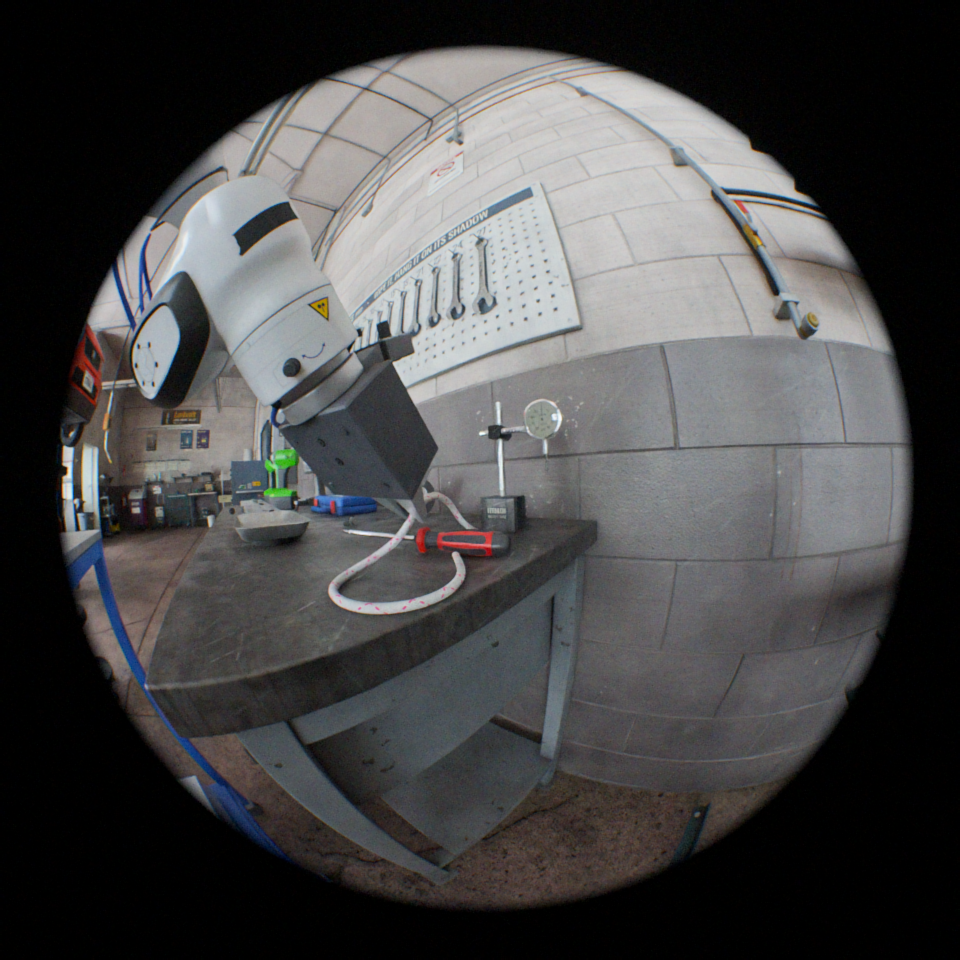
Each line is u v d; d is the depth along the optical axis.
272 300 0.097
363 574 0.245
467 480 0.707
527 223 0.517
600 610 0.494
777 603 0.251
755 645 0.266
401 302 0.840
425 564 0.283
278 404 0.164
